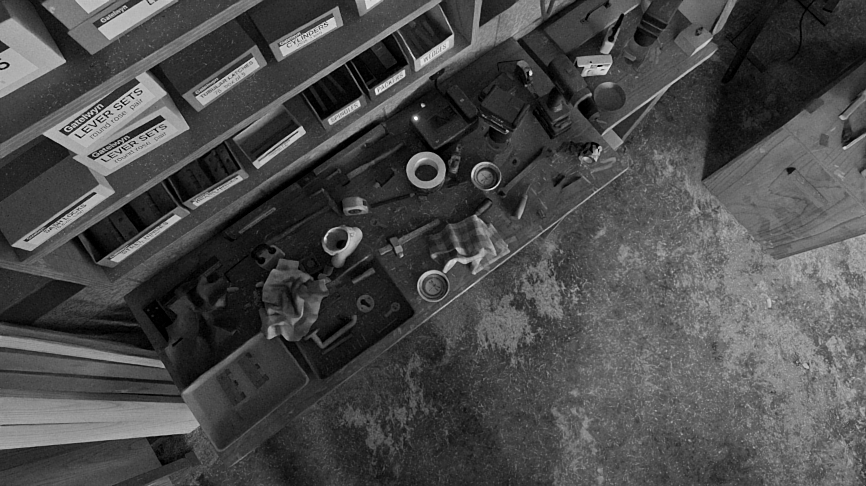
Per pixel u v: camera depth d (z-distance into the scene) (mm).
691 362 2236
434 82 1530
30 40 520
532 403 2195
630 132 2258
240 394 1327
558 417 2181
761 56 2605
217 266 1415
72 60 565
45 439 1411
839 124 1846
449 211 1464
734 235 2375
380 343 1374
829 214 1930
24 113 549
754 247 2362
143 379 1558
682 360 2238
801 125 1845
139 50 568
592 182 1485
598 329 2271
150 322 1388
